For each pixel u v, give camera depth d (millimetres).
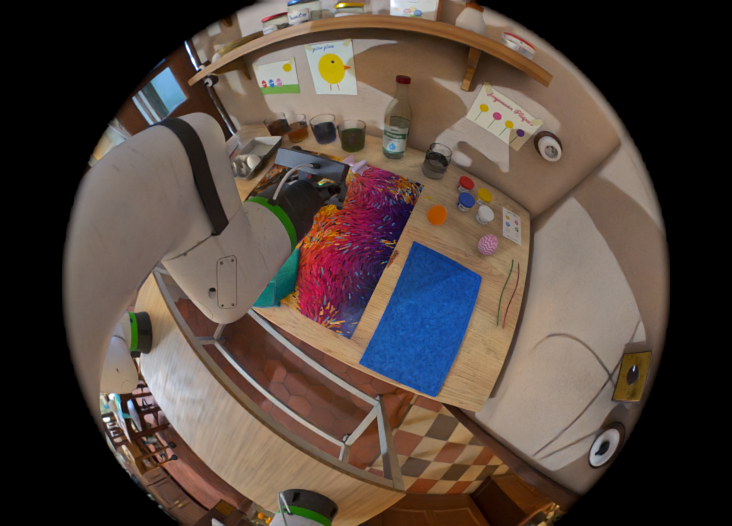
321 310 391
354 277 405
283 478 263
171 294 945
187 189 73
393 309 388
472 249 421
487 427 311
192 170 70
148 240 52
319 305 393
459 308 387
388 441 520
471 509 526
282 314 391
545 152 232
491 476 779
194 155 66
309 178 264
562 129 146
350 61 244
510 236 429
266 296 387
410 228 431
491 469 826
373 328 385
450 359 365
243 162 431
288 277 389
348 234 426
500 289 399
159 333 333
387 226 430
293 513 165
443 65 188
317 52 214
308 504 208
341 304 394
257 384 908
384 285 403
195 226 97
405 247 421
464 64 160
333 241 423
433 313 385
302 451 290
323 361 1077
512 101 185
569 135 142
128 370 147
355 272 408
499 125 272
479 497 654
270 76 300
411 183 459
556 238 333
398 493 256
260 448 283
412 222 434
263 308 379
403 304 390
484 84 187
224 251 129
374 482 278
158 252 66
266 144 512
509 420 262
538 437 159
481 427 328
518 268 409
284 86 353
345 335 381
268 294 388
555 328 266
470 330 381
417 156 485
